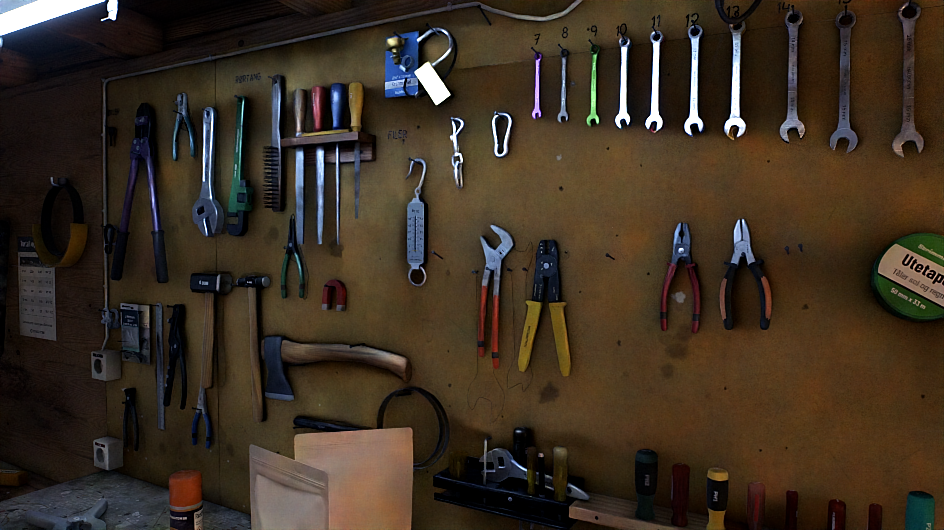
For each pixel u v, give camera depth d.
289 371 1.394
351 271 1.299
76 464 1.825
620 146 1.023
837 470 0.887
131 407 1.652
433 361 1.210
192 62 1.504
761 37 0.916
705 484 0.976
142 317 1.630
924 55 0.821
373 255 1.271
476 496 1.143
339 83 1.252
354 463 1.112
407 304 1.235
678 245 0.974
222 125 1.472
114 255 1.625
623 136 1.020
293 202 1.371
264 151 1.409
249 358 1.454
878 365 0.859
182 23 1.700
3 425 2.031
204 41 1.658
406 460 1.136
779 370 0.920
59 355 1.847
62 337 1.836
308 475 0.942
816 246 0.892
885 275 0.802
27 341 1.935
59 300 1.837
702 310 0.970
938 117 0.816
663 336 1.000
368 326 1.283
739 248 0.930
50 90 1.827
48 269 1.859
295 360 1.352
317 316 1.348
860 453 0.872
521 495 1.049
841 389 0.882
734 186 0.942
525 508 1.093
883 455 0.859
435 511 1.220
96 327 1.748
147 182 1.615
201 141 1.510
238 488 1.488
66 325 1.823
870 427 0.866
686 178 0.975
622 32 1.015
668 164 0.987
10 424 2.008
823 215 0.886
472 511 1.180
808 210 0.895
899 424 0.849
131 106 1.639
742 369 0.945
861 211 0.863
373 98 1.258
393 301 1.251
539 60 1.081
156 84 1.586
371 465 1.117
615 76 1.023
